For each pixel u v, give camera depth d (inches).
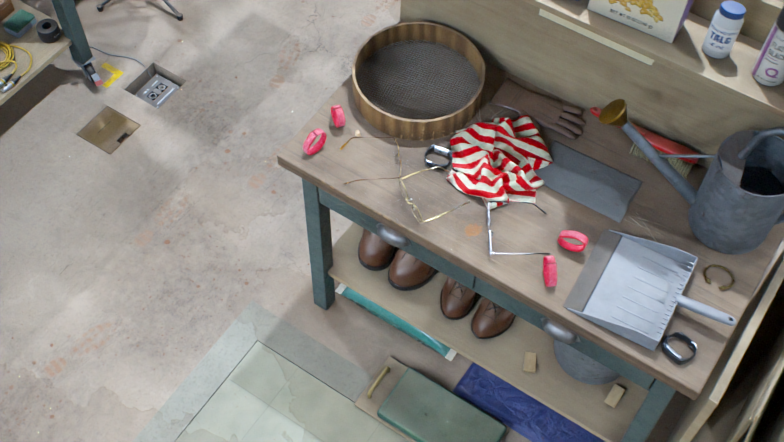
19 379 118.57
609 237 92.74
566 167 97.19
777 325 103.08
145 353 120.48
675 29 81.60
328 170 96.88
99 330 122.13
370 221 99.87
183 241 129.24
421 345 121.33
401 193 95.45
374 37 102.88
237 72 145.27
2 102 131.24
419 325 113.16
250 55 147.12
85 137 138.44
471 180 96.15
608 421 107.12
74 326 122.41
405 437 114.59
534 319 94.92
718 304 89.16
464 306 112.53
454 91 102.53
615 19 84.25
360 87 102.06
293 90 143.49
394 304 114.61
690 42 83.02
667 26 81.83
